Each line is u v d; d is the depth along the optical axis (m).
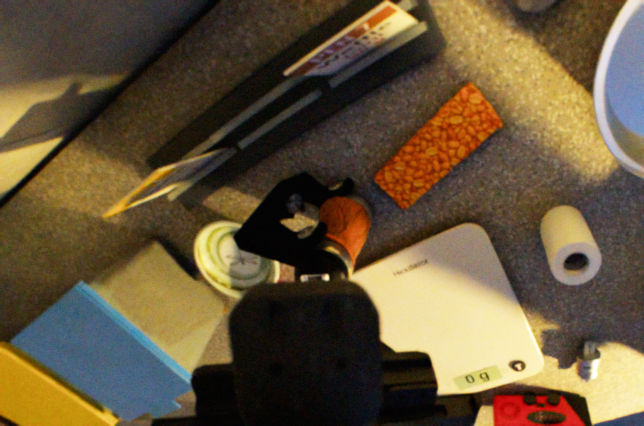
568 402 0.571
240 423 0.209
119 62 0.300
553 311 0.487
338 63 0.283
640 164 0.320
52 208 0.429
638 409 0.594
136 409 0.458
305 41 0.304
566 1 0.285
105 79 0.313
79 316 0.362
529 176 0.381
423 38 0.299
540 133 0.353
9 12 0.183
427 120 0.352
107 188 0.409
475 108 0.330
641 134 0.342
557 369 0.551
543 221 0.402
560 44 0.304
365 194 0.404
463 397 0.240
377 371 0.140
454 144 0.352
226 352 0.571
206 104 0.350
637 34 0.293
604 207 0.395
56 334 0.381
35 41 0.211
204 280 0.488
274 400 0.135
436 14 0.296
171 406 0.448
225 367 0.198
